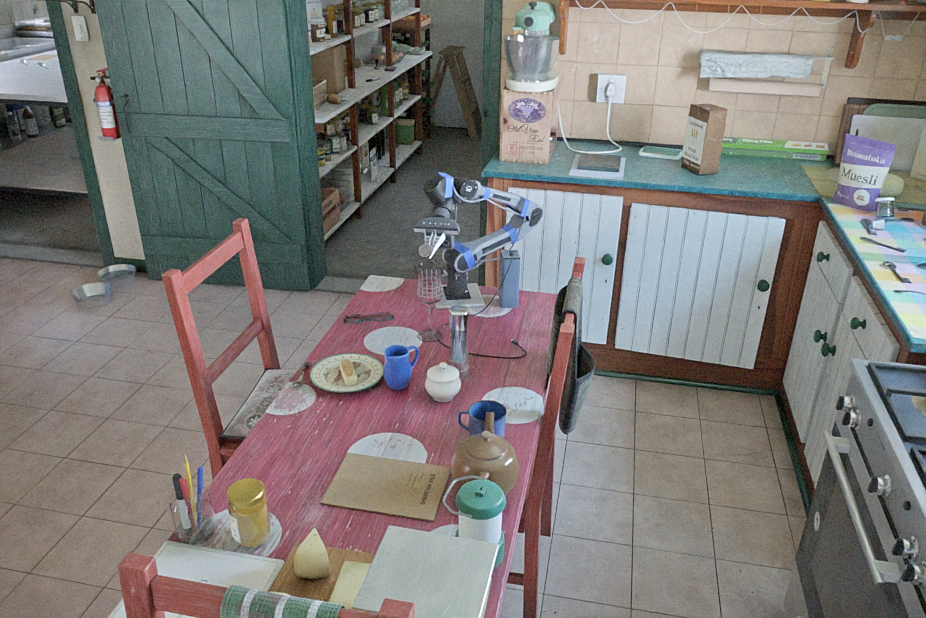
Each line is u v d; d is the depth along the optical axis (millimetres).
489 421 1641
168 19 3527
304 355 3518
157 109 3735
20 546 2435
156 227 4038
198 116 3704
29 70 5288
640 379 3363
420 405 1873
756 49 3164
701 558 2432
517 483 1620
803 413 2784
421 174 6000
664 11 3171
